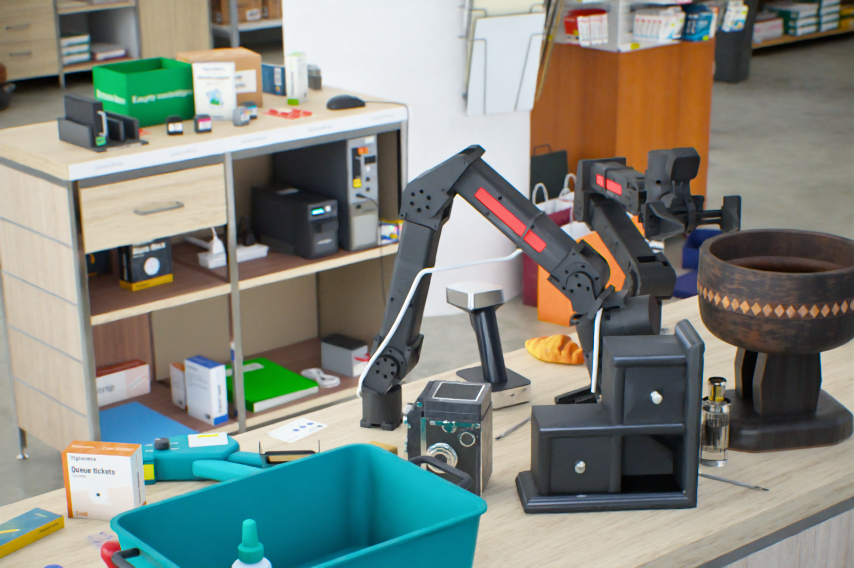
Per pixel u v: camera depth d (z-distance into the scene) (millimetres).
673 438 2244
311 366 5167
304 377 4990
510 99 5812
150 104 4543
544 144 6754
